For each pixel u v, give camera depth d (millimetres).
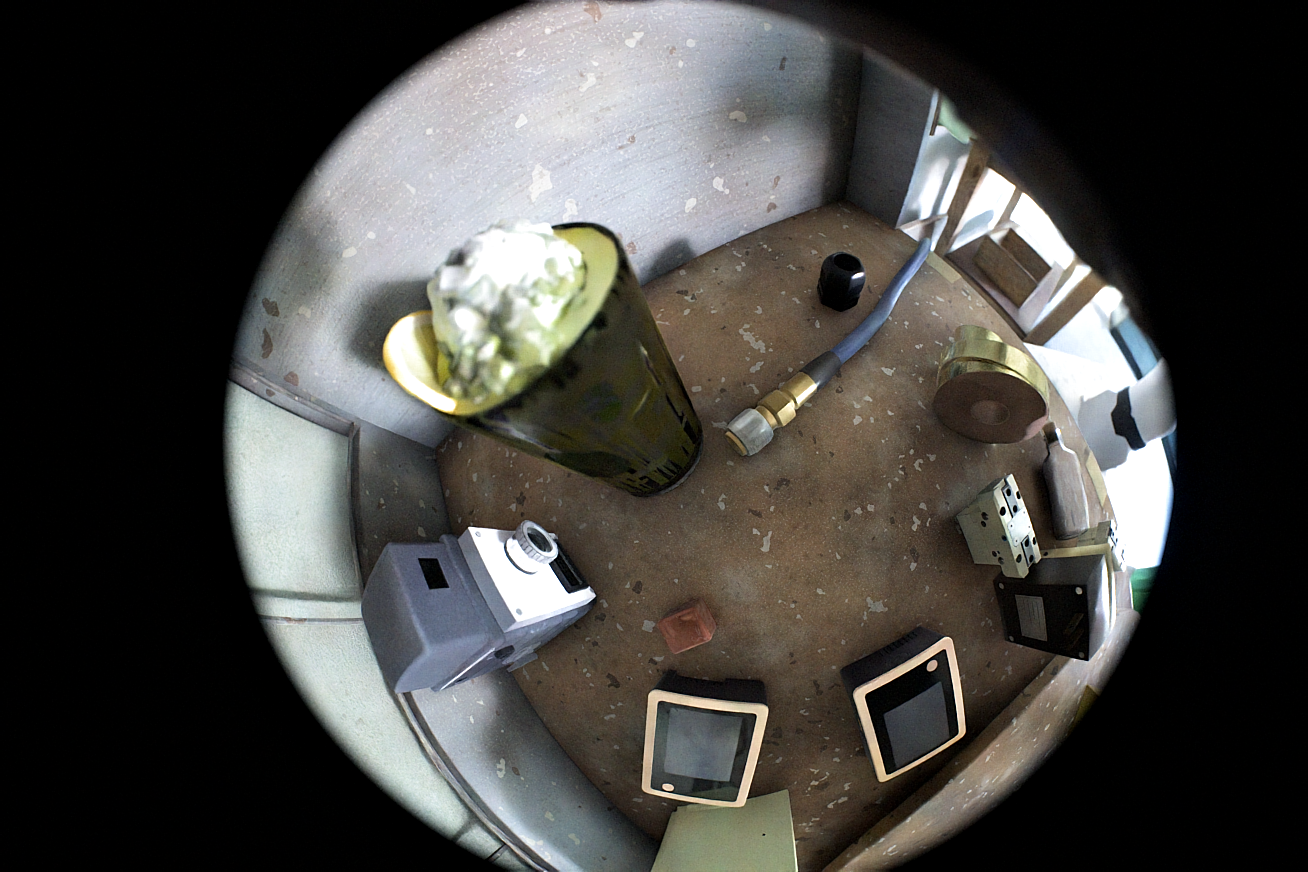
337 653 57
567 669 173
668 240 237
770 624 168
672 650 146
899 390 200
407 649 59
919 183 563
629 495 208
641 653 173
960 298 215
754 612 172
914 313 217
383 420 184
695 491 202
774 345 226
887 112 138
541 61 58
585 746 149
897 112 130
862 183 241
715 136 160
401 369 55
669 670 163
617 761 143
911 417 192
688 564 188
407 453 210
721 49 87
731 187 213
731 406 216
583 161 137
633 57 79
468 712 112
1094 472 134
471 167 97
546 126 102
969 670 124
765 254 259
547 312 66
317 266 61
